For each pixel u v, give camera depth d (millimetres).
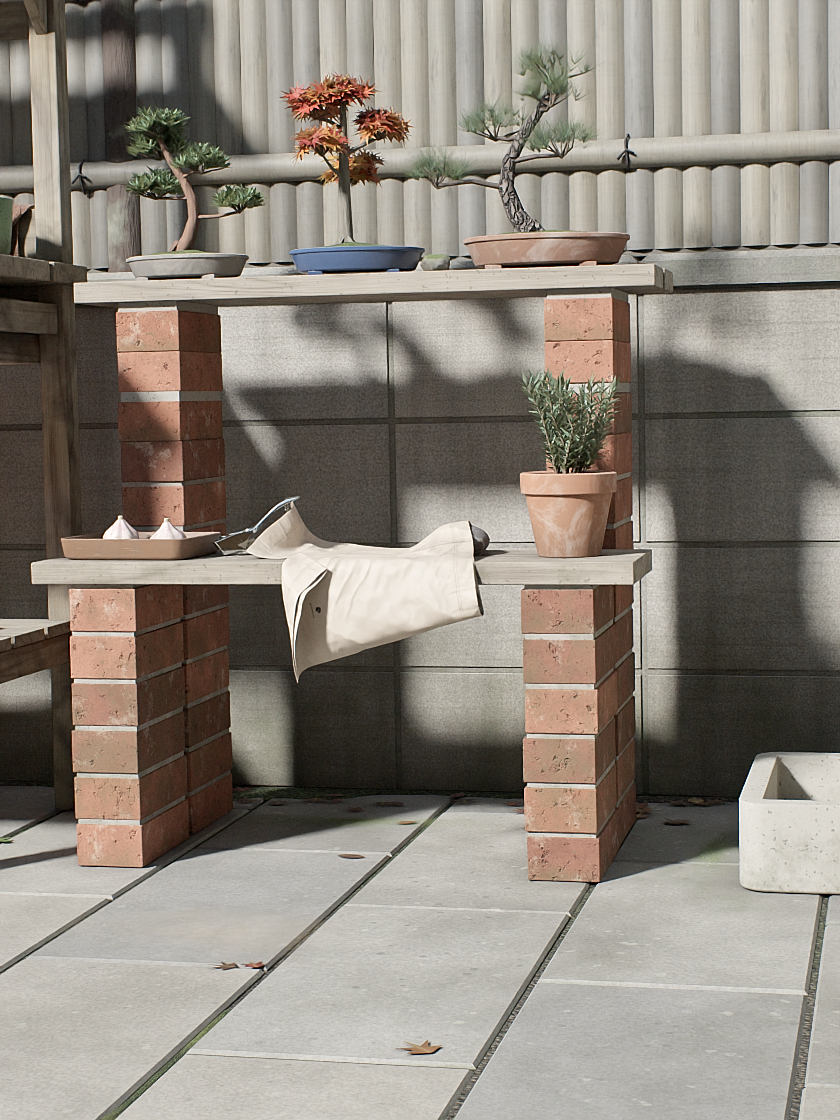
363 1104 1900
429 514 3352
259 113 3389
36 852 3003
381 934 2496
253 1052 2058
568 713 2728
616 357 2922
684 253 3224
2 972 2382
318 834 3083
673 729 3293
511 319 3296
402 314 3335
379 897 2685
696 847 2948
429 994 2243
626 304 3029
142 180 3116
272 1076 1985
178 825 3020
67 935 2520
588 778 2730
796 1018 2135
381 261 3000
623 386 3013
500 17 3289
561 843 2746
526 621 2733
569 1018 2149
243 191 3057
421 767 3389
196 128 3414
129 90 3429
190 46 3409
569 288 2892
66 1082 1972
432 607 2727
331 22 3348
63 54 3230
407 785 3397
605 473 2758
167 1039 2100
